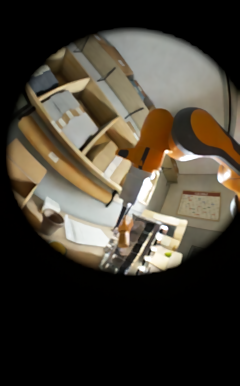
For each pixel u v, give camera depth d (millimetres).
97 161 426
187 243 719
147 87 935
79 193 546
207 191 1213
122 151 228
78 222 389
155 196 1418
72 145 327
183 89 723
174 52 427
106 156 469
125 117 976
